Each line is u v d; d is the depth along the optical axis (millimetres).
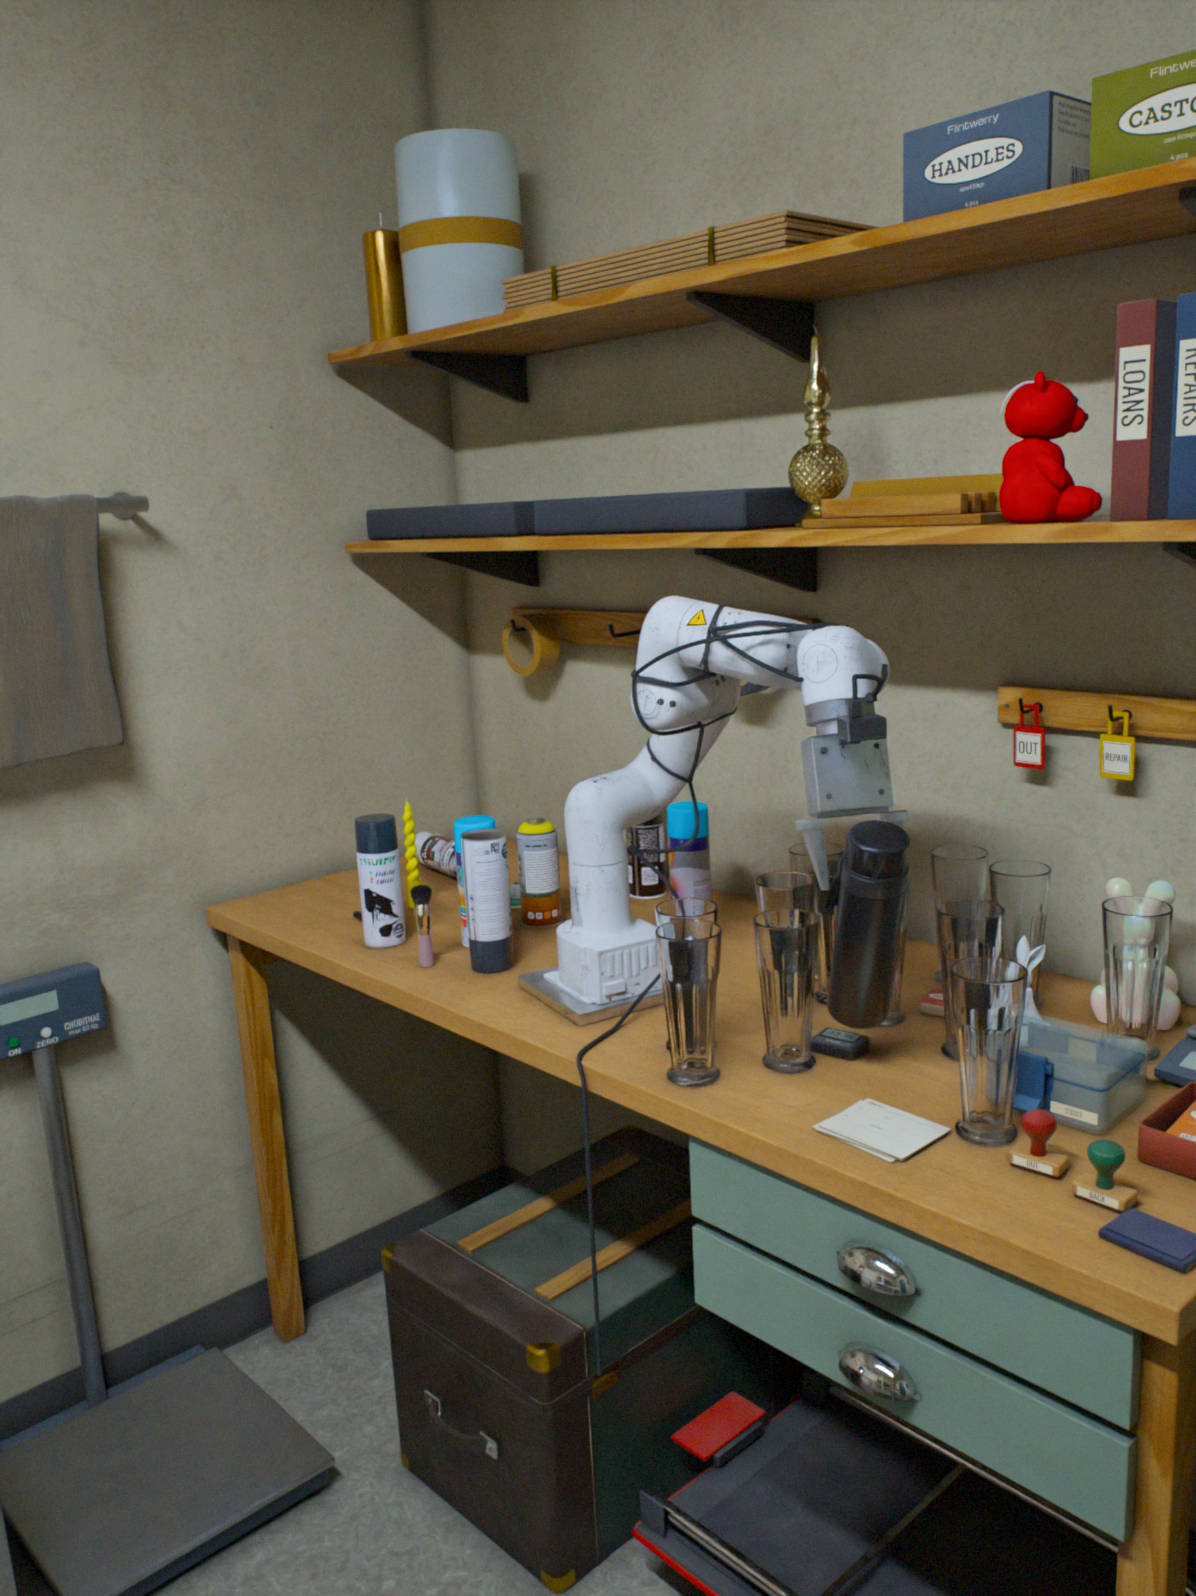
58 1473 2053
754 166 1899
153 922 2243
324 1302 2572
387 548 2275
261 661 2318
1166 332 1306
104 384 2070
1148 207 1318
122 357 2084
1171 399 1334
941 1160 1293
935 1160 1294
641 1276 1932
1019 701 1675
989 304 1671
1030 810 1763
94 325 2048
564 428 2298
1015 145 1349
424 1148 2716
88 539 1986
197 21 2096
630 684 2295
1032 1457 1188
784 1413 2027
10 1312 2161
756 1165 1385
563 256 2221
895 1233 1260
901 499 1546
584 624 2328
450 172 2045
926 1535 1774
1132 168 1269
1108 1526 1142
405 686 2534
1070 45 1537
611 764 2372
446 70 2352
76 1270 2170
